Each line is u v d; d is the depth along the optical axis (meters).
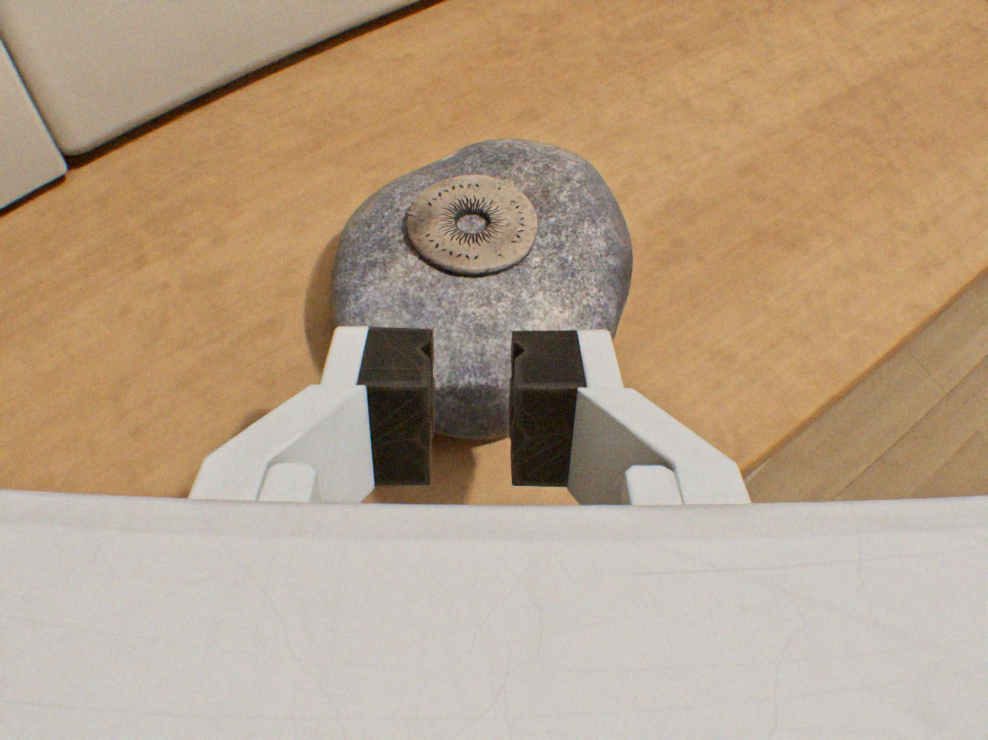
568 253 0.159
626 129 0.211
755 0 0.243
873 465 0.985
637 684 0.059
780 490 0.964
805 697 0.058
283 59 0.219
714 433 0.170
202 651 0.060
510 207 0.160
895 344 0.185
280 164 0.200
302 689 0.058
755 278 0.190
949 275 0.194
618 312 0.164
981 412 1.029
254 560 0.068
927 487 0.973
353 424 0.105
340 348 0.112
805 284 0.190
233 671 0.058
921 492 0.969
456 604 0.065
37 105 0.172
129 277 0.182
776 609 0.065
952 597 0.065
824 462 0.984
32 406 0.165
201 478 0.087
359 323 0.154
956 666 0.059
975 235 0.202
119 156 0.200
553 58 0.223
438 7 0.232
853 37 0.238
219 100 0.210
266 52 0.202
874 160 0.212
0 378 0.168
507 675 0.059
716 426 0.171
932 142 0.218
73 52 0.166
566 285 0.156
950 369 1.059
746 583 0.067
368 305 0.153
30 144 0.176
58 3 0.154
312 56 0.220
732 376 0.177
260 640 0.061
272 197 0.195
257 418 0.167
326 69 0.217
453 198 0.161
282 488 0.086
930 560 0.069
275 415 0.098
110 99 0.182
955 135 0.220
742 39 0.233
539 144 0.180
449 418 0.152
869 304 0.189
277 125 0.206
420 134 0.207
